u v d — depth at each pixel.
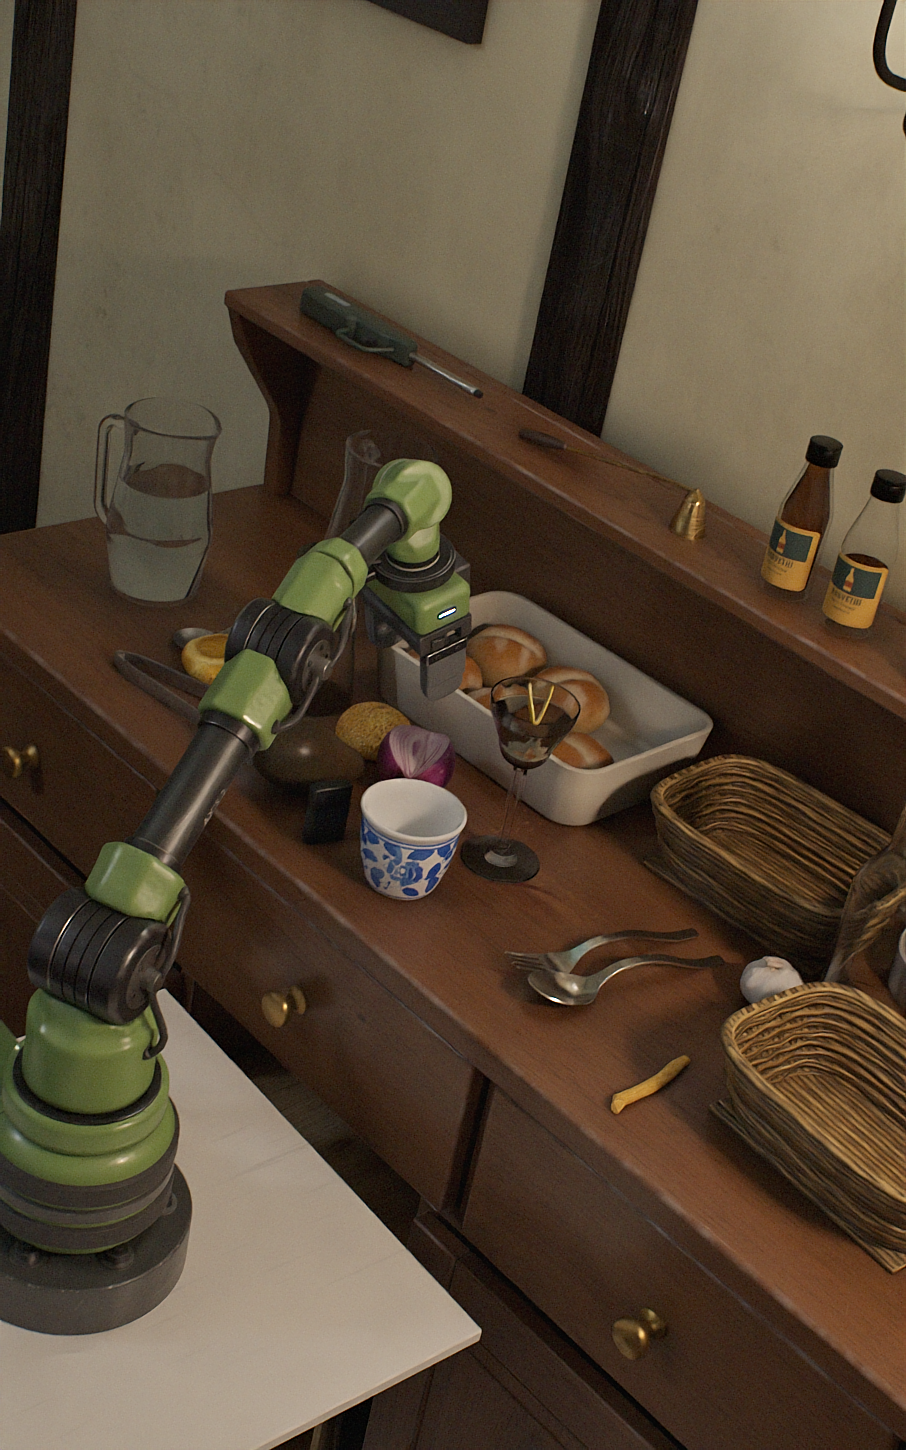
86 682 1.914
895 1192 1.387
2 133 2.710
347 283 2.260
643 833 1.858
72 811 1.963
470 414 1.986
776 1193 1.474
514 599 2.072
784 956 1.722
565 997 1.624
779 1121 1.459
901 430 1.762
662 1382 1.505
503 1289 1.644
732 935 1.744
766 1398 1.426
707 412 1.919
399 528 1.580
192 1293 1.520
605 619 2.017
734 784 1.865
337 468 2.274
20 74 2.629
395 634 1.767
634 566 1.971
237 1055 2.011
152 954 1.386
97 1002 1.367
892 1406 1.331
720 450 1.918
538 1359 1.610
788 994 1.560
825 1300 1.391
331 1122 1.956
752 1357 1.427
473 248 2.101
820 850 1.826
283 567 2.188
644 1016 1.626
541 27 1.963
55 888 2.021
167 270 2.505
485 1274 1.654
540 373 2.058
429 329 2.178
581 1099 1.525
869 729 1.804
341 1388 1.468
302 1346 1.495
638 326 1.958
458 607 1.662
